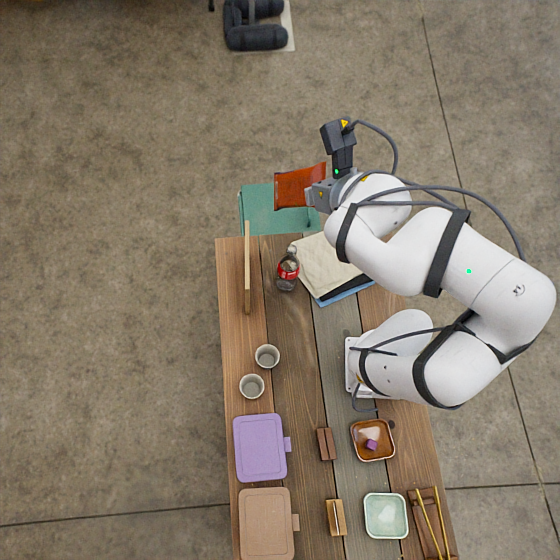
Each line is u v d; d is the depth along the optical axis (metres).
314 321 1.128
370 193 0.652
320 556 0.967
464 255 0.591
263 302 1.145
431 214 0.624
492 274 0.574
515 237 0.651
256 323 1.127
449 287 0.614
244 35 2.276
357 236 0.645
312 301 1.145
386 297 1.147
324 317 1.132
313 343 1.111
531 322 0.570
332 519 0.970
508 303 0.564
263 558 0.906
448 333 0.650
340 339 1.114
